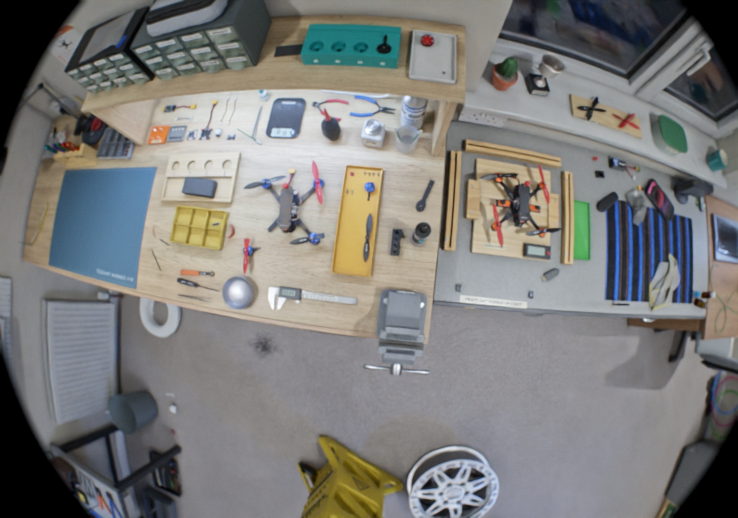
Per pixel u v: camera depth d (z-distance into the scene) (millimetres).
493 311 1812
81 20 493
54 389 1065
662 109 941
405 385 1773
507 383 1765
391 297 862
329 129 903
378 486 1517
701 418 1671
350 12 660
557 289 1069
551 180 1111
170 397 1761
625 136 931
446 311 1815
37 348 1046
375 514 1250
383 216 957
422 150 978
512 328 1800
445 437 1735
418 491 1509
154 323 1787
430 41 639
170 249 953
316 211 960
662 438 1675
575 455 1696
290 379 1779
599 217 1095
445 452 1681
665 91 848
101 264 948
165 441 1724
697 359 1738
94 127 985
